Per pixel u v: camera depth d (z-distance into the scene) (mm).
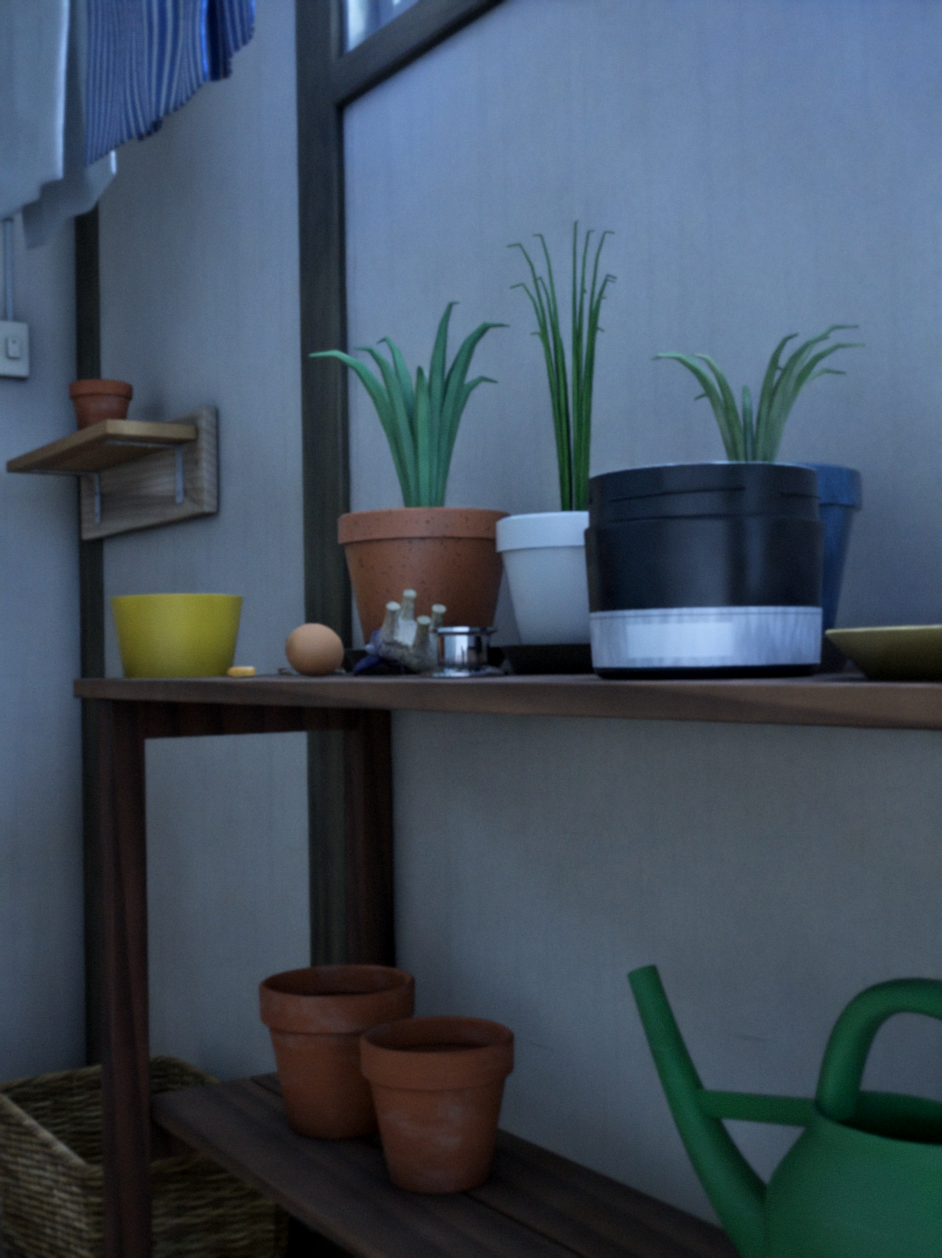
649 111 1281
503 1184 1251
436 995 1577
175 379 2170
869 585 1079
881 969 1071
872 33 1074
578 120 1365
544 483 1411
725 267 1203
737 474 815
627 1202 1205
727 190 1201
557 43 1391
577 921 1372
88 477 2424
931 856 1034
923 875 1040
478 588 1321
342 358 1367
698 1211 1236
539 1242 1126
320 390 1764
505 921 1469
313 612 1782
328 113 1744
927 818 1036
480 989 1507
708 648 814
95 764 2450
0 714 2439
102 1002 1497
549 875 1408
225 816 2029
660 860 1274
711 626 813
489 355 1488
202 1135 1395
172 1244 1831
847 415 1096
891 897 1063
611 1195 1221
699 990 1233
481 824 1504
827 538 964
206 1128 1416
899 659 671
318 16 1763
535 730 1425
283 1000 1365
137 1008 1487
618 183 1317
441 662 1087
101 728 1496
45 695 2480
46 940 2470
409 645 1140
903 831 1054
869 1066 1081
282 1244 1749
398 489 1638
